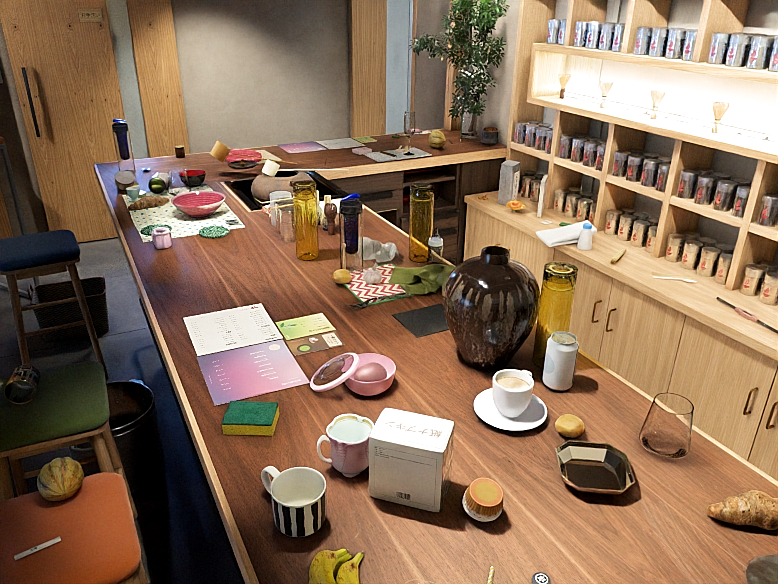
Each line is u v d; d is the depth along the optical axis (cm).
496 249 143.5
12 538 137.4
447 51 352.3
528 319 139.0
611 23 281.3
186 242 219.2
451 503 110.7
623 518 107.9
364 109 526.9
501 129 354.9
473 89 371.1
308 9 485.2
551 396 139.6
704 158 259.2
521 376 133.1
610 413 134.2
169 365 149.3
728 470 118.8
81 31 421.2
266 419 126.1
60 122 436.4
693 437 127.4
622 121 266.9
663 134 250.1
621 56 261.1
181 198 246.3
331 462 116.7
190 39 456.6
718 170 260.7
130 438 233.9
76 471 146.5
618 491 109.7
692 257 257.7
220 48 468.0
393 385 142.8
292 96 505.8
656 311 246.2
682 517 108.3
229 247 215.5
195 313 172.7
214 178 289.9
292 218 216.4
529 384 131.2
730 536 104.6
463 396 139.3
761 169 222.9
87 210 466.3
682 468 119.2
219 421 130.6
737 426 223.7
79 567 131.0
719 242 266.5
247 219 240.7
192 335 162.0
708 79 250.7
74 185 455.8
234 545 103.9
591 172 295.2
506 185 328.1
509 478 116.4
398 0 514.0
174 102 464.1
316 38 496.5
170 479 251.0
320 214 234.3
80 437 177.2
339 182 312.8
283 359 152.1
